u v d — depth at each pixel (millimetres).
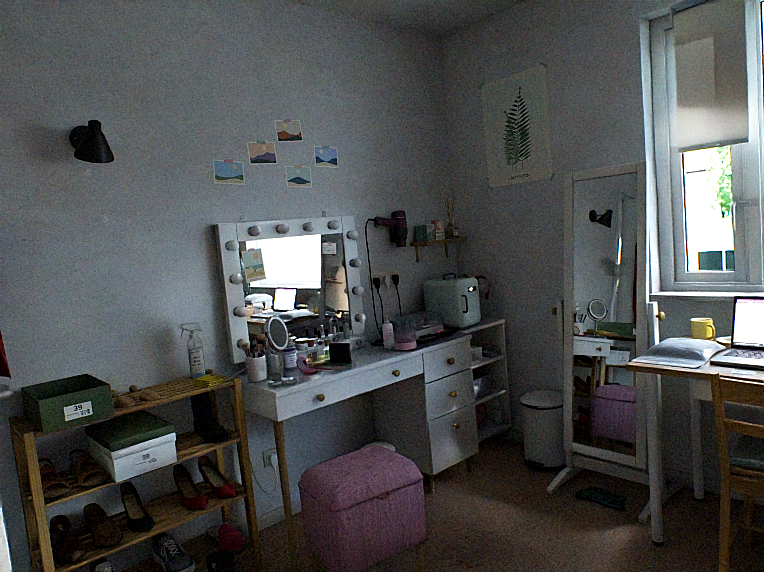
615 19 2631
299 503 2752
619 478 2797
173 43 2334
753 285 2441
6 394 1246
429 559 2260
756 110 2350
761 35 2322
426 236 3200
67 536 1908
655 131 2658
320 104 2834
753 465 1828
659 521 2193
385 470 2082
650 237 2649
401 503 2088
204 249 2430
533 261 3131
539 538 2337
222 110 2481
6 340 1952
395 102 3180
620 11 2609
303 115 2766
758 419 2405
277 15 2664
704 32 2391
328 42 2865
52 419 1765
